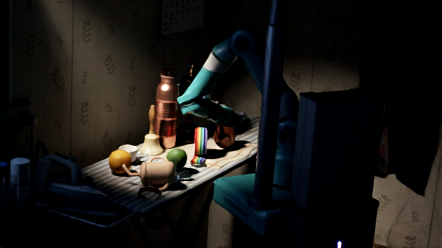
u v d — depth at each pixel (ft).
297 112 8.876
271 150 8.354
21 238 7.344
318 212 8.275
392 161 10.877
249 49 8.799
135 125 10.821
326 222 8.365
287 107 8.828
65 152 9.755
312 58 11.582
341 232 8.479
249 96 12.159
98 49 9.888
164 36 10.972
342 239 8.510
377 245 11.612
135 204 8.777
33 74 9.049
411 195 11.339
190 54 11.581
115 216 8.478
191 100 9.183
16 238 7.362
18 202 7.810
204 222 12.847
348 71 11.381
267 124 8.273
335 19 11.310
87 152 10.099
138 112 10.820
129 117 10.676
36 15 8.910
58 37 9.266
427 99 10.960
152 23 10.691
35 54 9.014
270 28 8.038
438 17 10.671
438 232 11.274
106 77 10.120
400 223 11.497
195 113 9.298
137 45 10.516
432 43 10.776
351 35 11.254
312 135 8.078
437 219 11.242
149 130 11.110
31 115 8.841
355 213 8.503
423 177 11.208
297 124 8.269
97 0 9.697
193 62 11.686
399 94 10.665
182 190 9.202
